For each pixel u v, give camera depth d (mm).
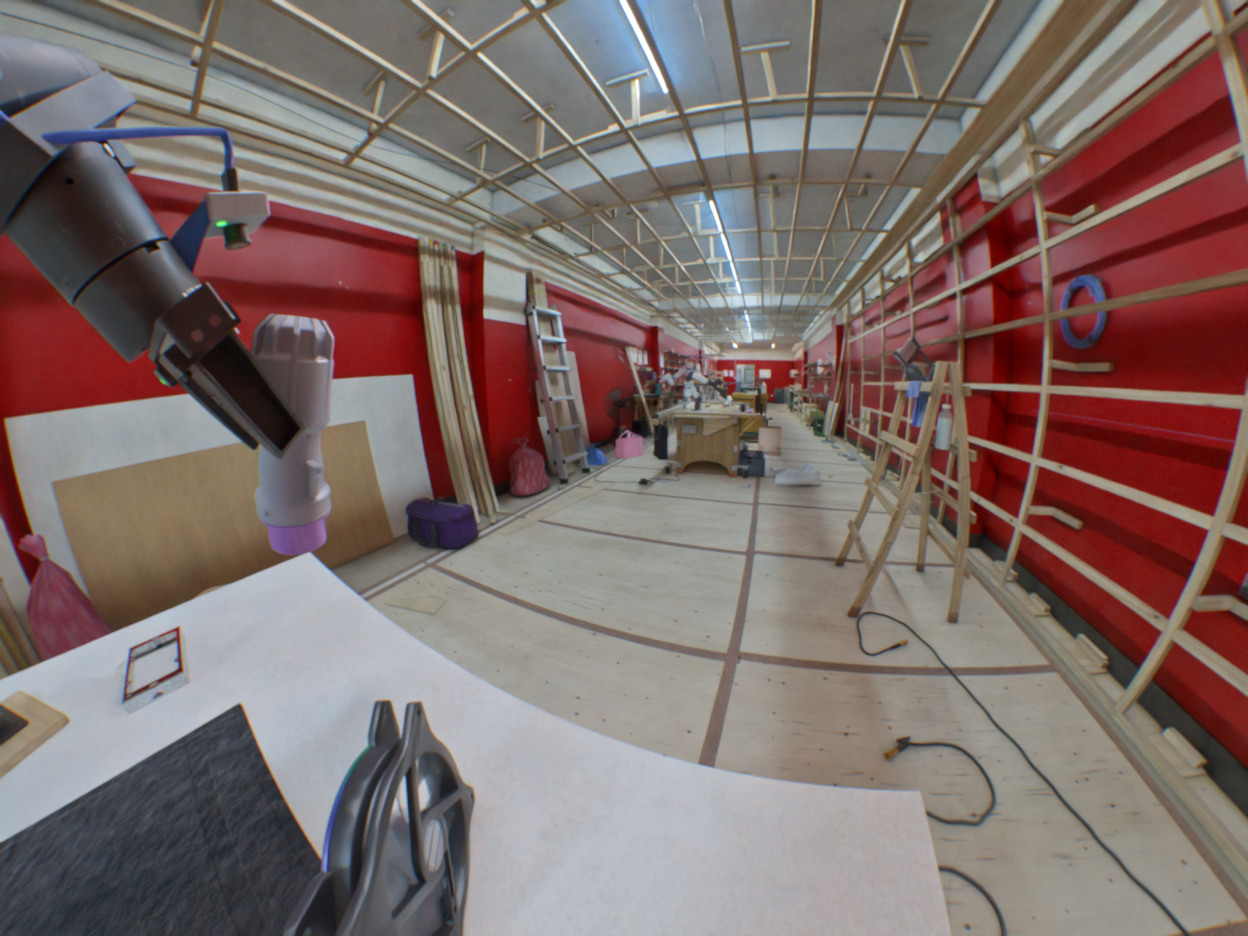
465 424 2540
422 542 2027
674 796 164
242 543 1132
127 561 576
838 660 1027
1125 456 546
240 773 103
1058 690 513
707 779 175
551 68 1209
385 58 859
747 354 17350
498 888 97
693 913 87
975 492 1546
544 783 173
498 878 103
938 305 2135
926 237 2104
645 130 1851
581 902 94
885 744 637
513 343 3200
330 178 1349
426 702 232
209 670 174
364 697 219
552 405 3429
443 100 1050
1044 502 1012
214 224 83
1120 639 441
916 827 100
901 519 1116
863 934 56
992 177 1037
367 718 198
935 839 333
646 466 4214
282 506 151
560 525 2478
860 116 1325
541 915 85
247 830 72
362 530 1870
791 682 974
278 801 100
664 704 950
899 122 1227
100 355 480
